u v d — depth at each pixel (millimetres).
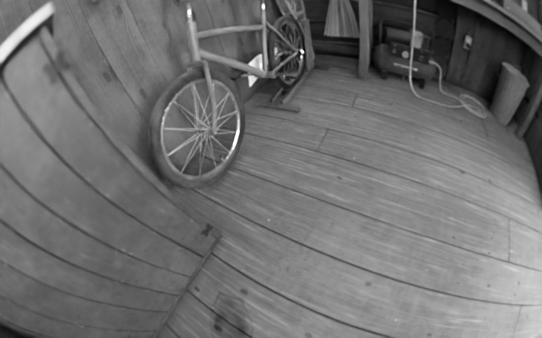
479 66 732
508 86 492
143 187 395
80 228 263
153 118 541
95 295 290
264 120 1116
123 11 433
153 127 545
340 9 1111
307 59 1268
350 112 1015
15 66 76
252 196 823
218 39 894
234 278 625
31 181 158
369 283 515
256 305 553
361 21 883
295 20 1022
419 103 957
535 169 382
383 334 393
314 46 1554
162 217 465
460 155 680
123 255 370
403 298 445
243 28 716
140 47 574
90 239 286
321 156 873
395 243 568
